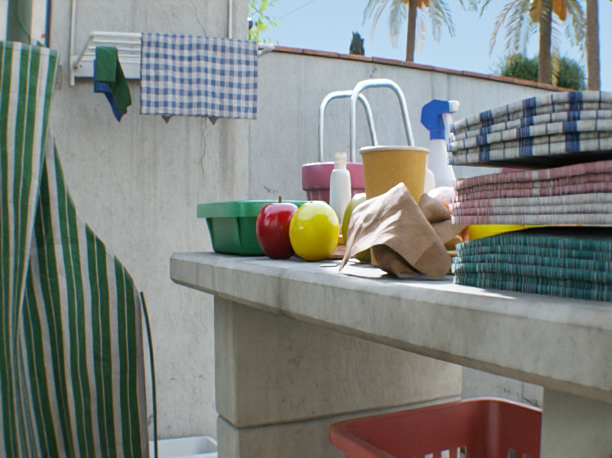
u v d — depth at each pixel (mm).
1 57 1059
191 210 2660
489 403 1207
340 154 1234
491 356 506
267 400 1252
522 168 663
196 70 2161
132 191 2560
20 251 1053
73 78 2405
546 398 544
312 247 990
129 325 1191
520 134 538
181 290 2644
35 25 4233
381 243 691
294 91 5044
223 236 1254
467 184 609
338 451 1315
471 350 528
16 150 1055
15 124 1056
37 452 1100
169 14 2614
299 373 1279
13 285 1061
